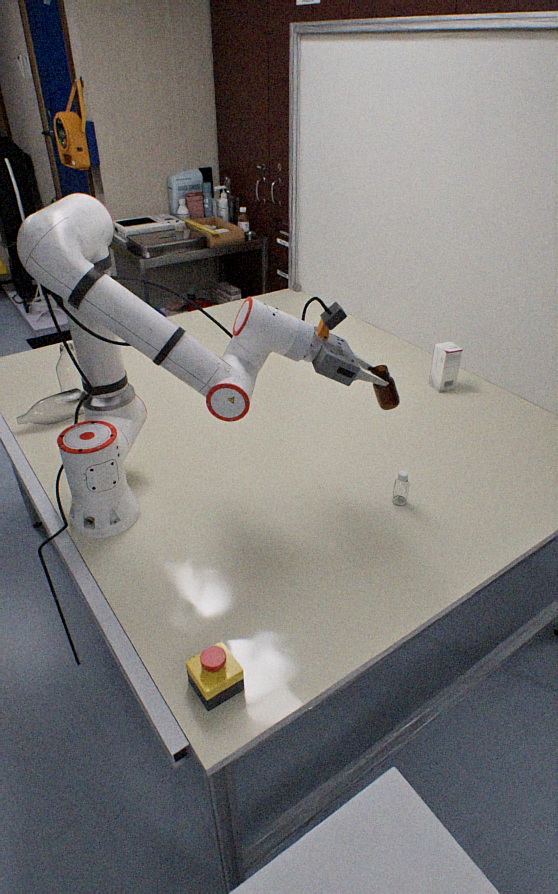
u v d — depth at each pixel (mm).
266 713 886
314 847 543
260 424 1576
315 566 1144
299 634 1009
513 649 1553
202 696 882
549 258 1499
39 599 1947
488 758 1519
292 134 2123
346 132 1938
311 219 2246
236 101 2639
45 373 1809
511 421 1607
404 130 1740
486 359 1779
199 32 2610
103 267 1063
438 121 1632
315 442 1507
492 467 1426
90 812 1396
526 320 1618
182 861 1312
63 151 2590
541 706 1644
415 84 1652
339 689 978
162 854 1323
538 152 1426
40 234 912
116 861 1309
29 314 3910
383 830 556
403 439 1524
